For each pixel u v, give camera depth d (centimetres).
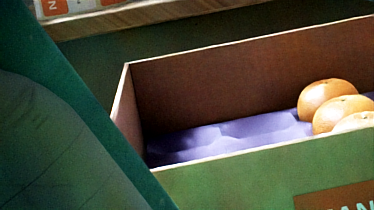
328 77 88.1
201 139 86.1
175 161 78.5
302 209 46.2
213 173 45.6
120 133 5.4
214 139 84.1
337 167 46.1
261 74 87.4
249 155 45.6
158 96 86.8
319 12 98.6
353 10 98.9
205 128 86.6
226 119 87.7
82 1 95.3
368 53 88.1
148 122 87.1
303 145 45.8
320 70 87.9
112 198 5.2
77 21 92.6
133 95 83.9
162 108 87.0
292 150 45.8
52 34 92.5
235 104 87.6
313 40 87.5
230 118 87.7
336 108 73.8
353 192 46.3
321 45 87.6
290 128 79.7
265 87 87.6
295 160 45.9
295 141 45.8
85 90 5.1
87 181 5.1
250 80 87.4
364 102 74.1
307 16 98.6
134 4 94.8
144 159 81.4
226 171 45.6
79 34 92.8
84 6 95.4
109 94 97.8
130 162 5.4
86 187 5.1
